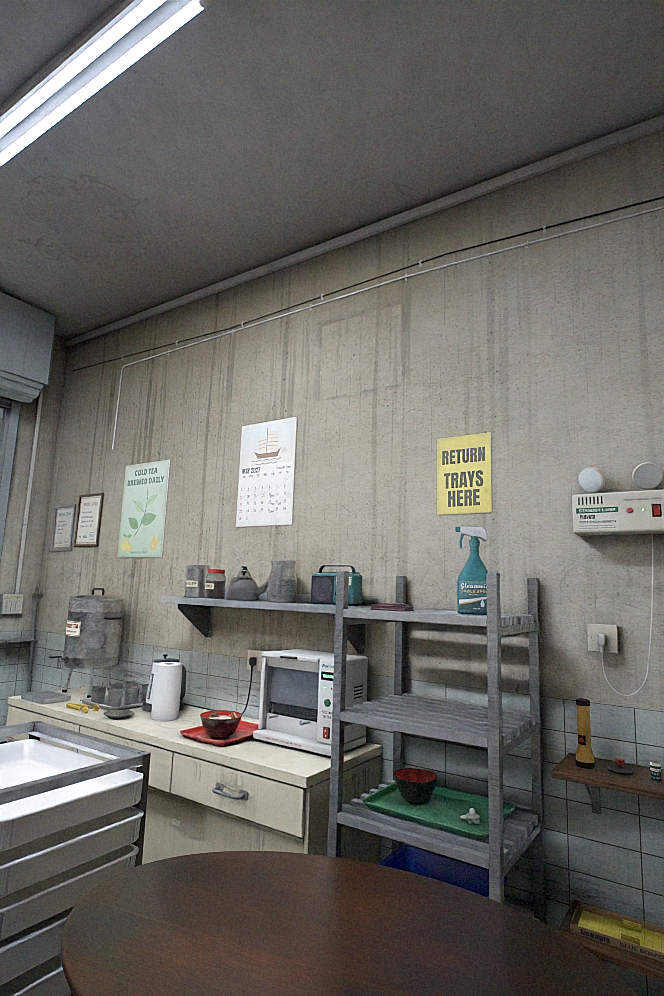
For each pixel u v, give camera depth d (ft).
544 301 6.689
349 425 7.997
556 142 6.721
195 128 6.704
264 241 8.865
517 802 6.005
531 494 6.426
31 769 6.415
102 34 5.434
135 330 11.300
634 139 6.379
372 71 5.884
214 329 9.952
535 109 6.273
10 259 9.599
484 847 4.901
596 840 5.548
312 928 3.770
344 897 4.166
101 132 6.809
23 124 6.550
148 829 6.968
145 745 7.043
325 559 7.872
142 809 5.744
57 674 10.981
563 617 6.036
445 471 7.048
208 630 8.877
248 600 7.952
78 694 9.367
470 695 6.460
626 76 5.830
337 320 8.417
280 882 4.348
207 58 5.800
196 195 7.865
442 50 5.626
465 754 6.388
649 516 5.484
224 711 7.350
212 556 9.113
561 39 5.467
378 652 7.195
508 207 7.139
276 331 9.091
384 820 5.447
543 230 6.826
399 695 6.787
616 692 5.522
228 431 9.353
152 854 6.866
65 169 7.445
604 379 6.176
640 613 5.641
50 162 7.327
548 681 6.020
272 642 8.166
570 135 6.610
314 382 8.480
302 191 7.714
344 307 8.380
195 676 8.914
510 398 6.739
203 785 6.417
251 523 8.731
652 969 4.549
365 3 5.198
